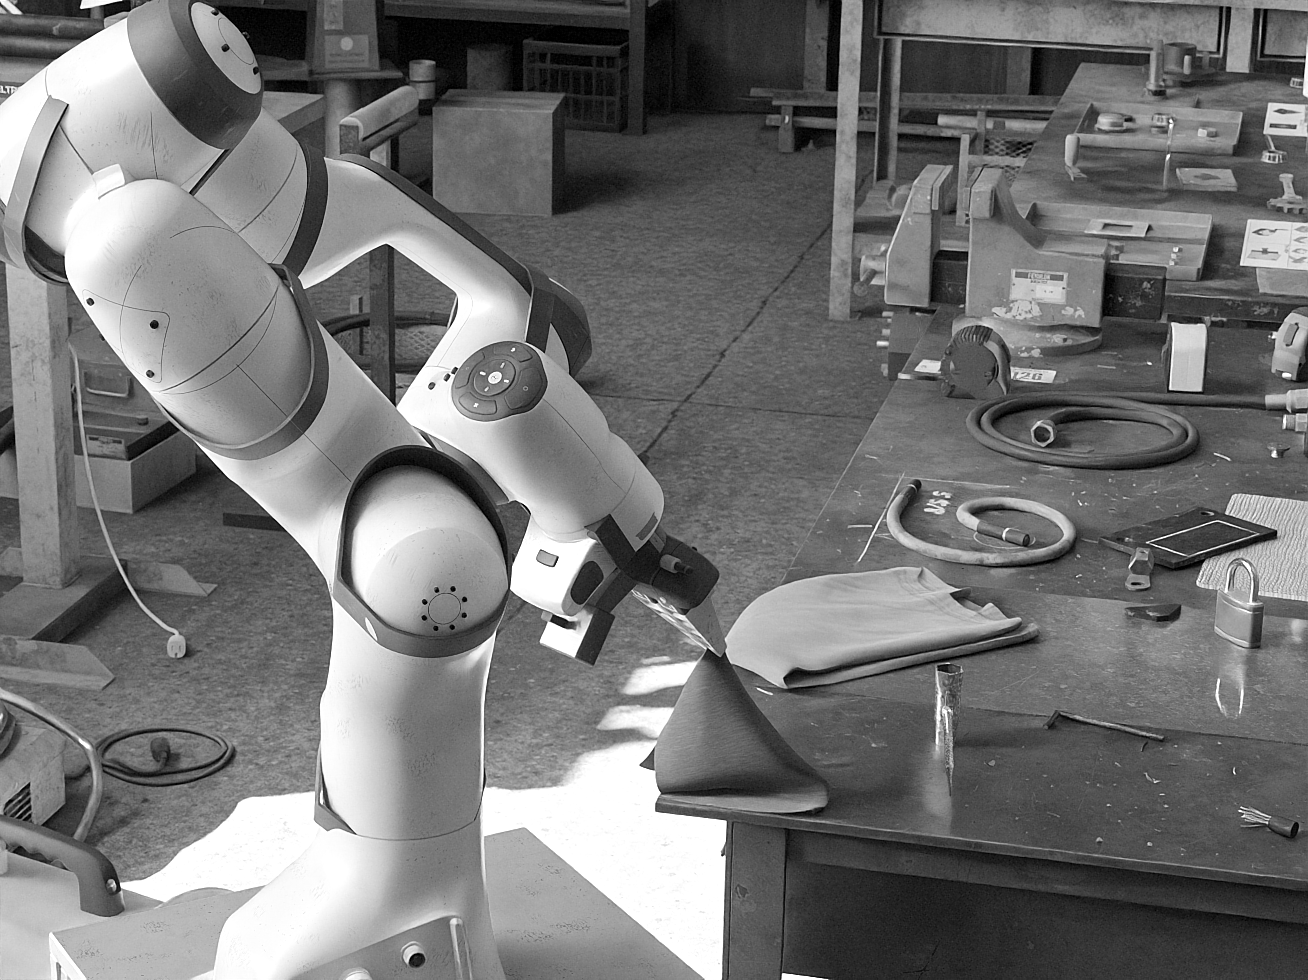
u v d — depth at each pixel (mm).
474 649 1774
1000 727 2363
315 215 1903
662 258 7468
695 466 5781
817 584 2624
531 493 1990
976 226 3472
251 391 1735
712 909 3900
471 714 1860
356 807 1865
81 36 4612
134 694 4586
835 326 6846
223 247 1726
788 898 2326
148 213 1702
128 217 1701
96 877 2997
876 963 2325
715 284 7214
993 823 2184
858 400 6253
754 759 2196
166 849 4046
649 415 6115
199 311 1711
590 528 2011
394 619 1740
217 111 1734
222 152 1812
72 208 1747
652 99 9437
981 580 2700
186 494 5550
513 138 7850
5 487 5506
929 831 2168
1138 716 2385
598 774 4322
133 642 4801
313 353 1745
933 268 3517
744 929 2271
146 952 2003
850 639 2509
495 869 2139
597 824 4153
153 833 4095
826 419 6112
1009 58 9036
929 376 3295
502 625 4910
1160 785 2257
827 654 2462
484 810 4191
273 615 4934
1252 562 2751
